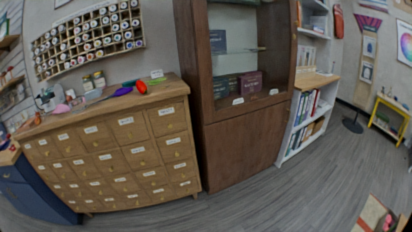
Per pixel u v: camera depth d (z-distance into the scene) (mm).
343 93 1998
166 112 598
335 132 1429
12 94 390
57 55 516
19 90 419
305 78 1026
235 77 1030
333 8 1260
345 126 1459
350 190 662
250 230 719
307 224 613
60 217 474
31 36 391
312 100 1024
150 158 663
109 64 756
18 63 383
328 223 528
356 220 378
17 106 460
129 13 603
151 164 679
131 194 720
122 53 763
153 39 800
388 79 855
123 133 563
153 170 700
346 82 1874
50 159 442
